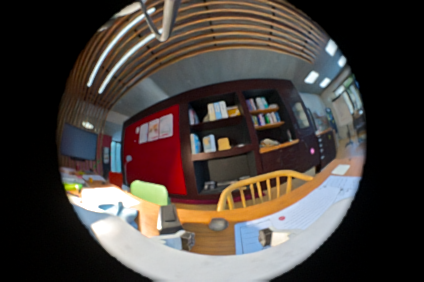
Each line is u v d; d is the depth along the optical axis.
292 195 0.173
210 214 0.221
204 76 1.988
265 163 1.085
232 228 0.137
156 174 1.334
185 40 0.825
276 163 1.048
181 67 1.573
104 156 2.249
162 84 1.917
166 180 1.278
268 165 1.069
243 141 1.616
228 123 1.574
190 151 1.318
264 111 1.538
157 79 1.697
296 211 0.096
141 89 1.789
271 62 1.434
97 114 1.289
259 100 1.536
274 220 0.112
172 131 1.446
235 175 1.552
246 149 1.181
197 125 1.457
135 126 1.712
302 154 0.958
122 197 0.237
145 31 0.425
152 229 0.112
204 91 1.519
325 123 1.844
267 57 1.310
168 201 0.377
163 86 1.998
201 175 1.511
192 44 0.995
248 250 0.054
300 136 1.027
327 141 0.804
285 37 0.553
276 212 0.139
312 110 2.171
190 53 1.140
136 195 0.436
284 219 0.096
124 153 1.637
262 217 0.145
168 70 1.551
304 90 2.236
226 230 0.133
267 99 1.685
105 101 1.260
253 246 0.060
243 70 1.844
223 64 1.657
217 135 1.730
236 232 0.118
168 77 1.756
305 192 0.141
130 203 0.215
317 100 2.138
